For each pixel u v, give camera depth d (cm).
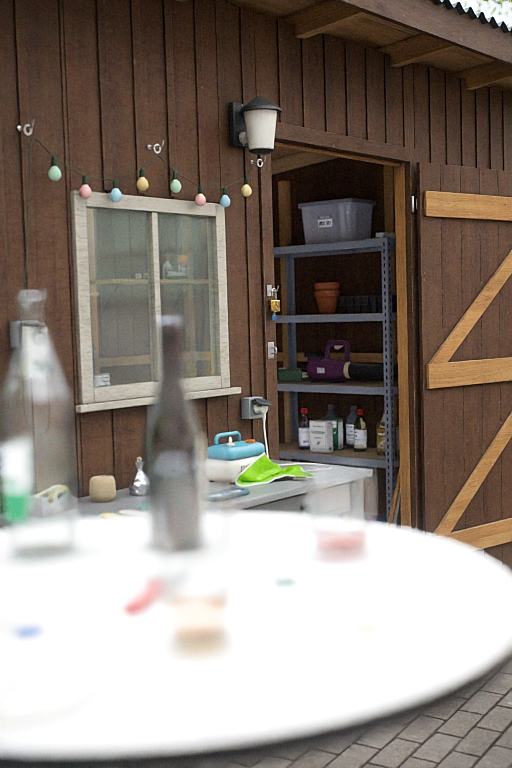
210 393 335.7
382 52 423.2
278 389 588.0
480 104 481.5
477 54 447.1
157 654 76.6
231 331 349.2
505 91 517.7
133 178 312.6
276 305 360.9
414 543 110.1
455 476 452.6
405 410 443.2
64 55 291.7
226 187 338.4
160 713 65.2
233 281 349.3
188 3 329.2
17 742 61.6
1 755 61.4
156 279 319.6
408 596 90.0
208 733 62.0
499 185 464.4
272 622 83.6
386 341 535.1
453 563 101.1
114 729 62.9
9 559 108.2
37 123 284.5
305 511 308.5
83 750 60.8
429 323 438.0
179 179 328.0
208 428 340.3
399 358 443.3
